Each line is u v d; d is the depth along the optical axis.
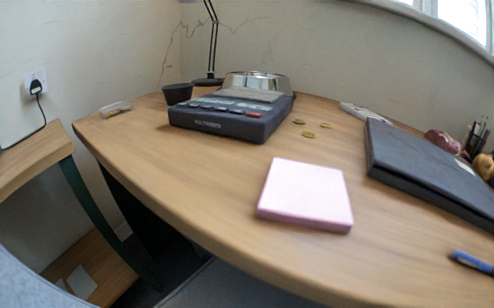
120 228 0.783
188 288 0.304
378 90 0.475
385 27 0.348
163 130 0.267
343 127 0.326
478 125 0.224
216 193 0.156
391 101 0.464
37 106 0.295
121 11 0.422
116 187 0.509
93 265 0.467
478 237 0.079
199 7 0.615
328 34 0.468
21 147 0.205
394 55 0.382
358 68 0.477
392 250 0.102
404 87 0.414
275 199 0.139
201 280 0.323
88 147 0.255
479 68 0.173
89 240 0.555
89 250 0.515
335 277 0.092
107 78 0.527
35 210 0.344
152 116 0.328
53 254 0.413
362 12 0.362
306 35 0.507
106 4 0.348
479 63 0.164
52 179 0.416
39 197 0.363
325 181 0.160
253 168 0.190
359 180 0.180
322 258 0.105
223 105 0.276
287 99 0.341
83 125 0.305
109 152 0.205
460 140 0.337
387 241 0.110
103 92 0.536
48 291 0.059
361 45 0.430
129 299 0.548
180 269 0.740
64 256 0.442
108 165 0.198
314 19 0.460
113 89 0.573
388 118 0.480
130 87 0.644
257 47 0.617
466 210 0.105
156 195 0.147
